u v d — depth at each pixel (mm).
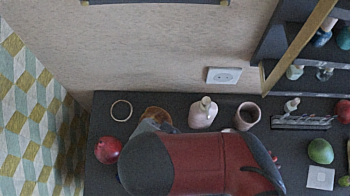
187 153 307
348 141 681
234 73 627
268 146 705
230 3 404
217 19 447
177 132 520
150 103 756
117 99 761
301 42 341
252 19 439
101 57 589
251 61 563
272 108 745
